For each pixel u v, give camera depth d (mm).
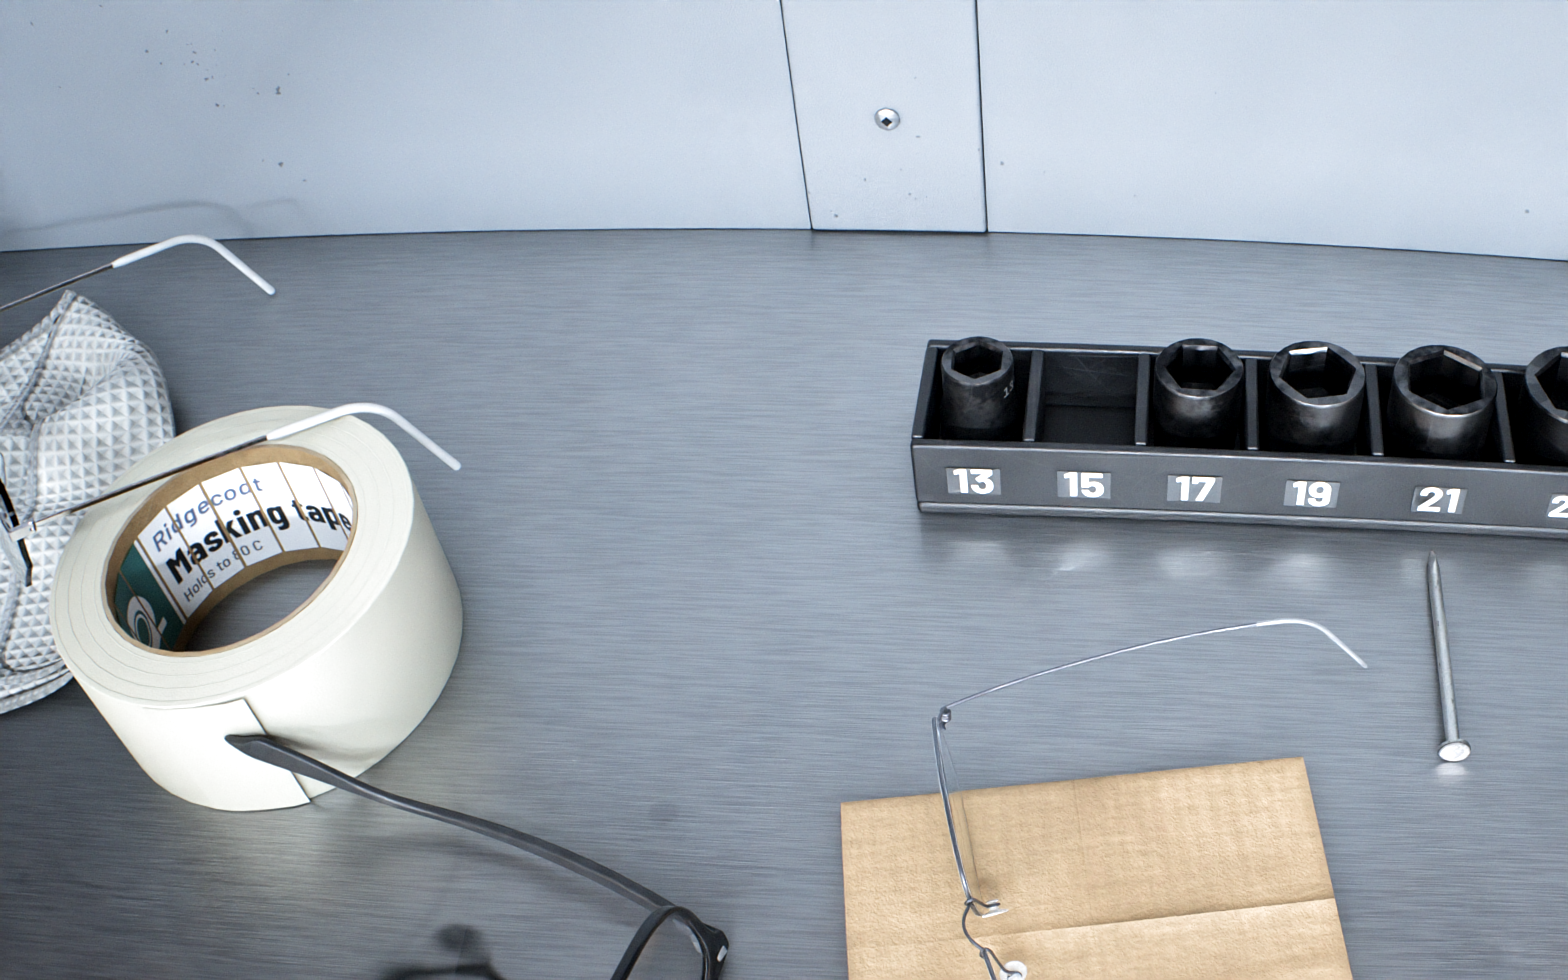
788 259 583
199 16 508
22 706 459
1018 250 589
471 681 471
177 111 539
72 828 435
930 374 507
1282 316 573
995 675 479
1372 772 465
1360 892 443
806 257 584
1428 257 596
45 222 576
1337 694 480
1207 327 569
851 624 488
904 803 448
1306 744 470
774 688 474
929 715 471
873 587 497
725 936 418
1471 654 490
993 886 435
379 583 427
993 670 480
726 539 506
